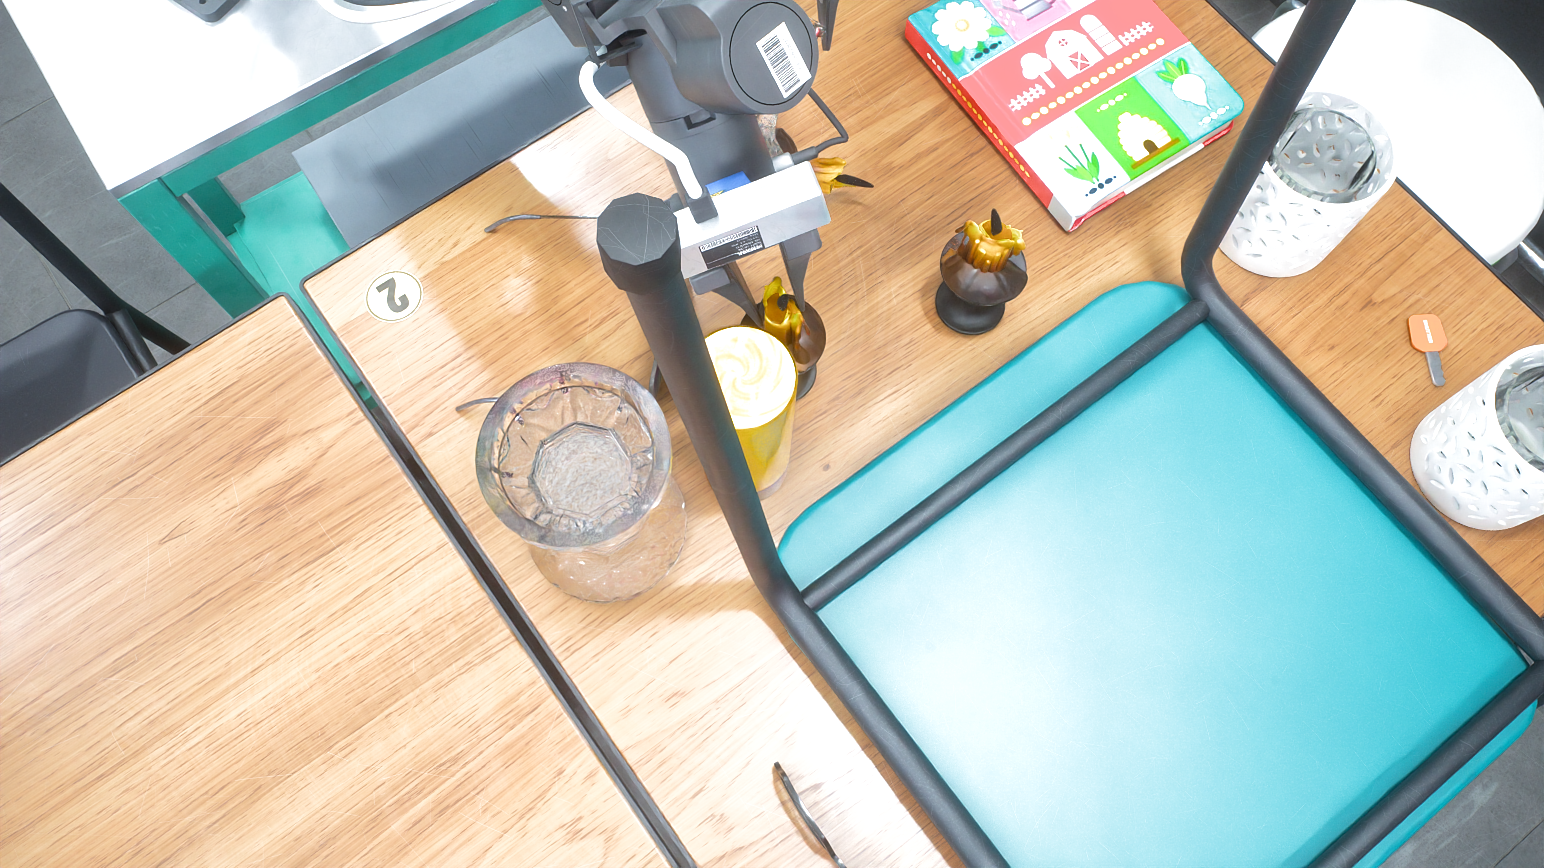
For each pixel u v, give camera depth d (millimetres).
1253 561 796
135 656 790
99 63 975
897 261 890
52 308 1690
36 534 818
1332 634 780
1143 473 817
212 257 1068
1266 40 1166
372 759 768
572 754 770
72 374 1167
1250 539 801
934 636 779
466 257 890
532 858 749
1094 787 747
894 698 765
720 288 719
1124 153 887
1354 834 723
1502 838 1456
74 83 968
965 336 870
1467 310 878
